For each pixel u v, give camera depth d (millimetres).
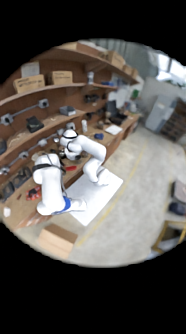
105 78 838
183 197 1085
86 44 247
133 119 1744
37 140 682
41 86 304
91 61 412
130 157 2022
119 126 1374
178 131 2408
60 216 945
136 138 2676
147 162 1958
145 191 1405
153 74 2372
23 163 637
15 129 421
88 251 554
